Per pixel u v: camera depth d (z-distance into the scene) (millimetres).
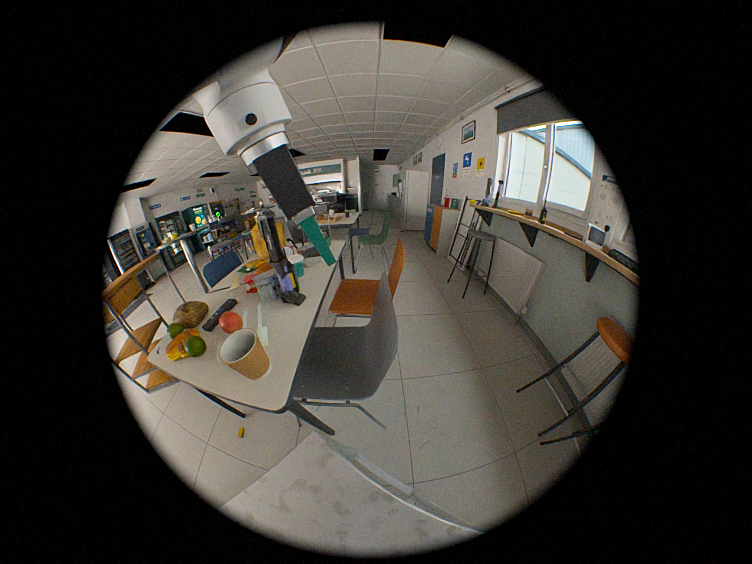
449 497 385
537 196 1028
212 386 277
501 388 859
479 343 1224
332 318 1553
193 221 3706
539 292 1093
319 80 980
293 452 183
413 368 1092
